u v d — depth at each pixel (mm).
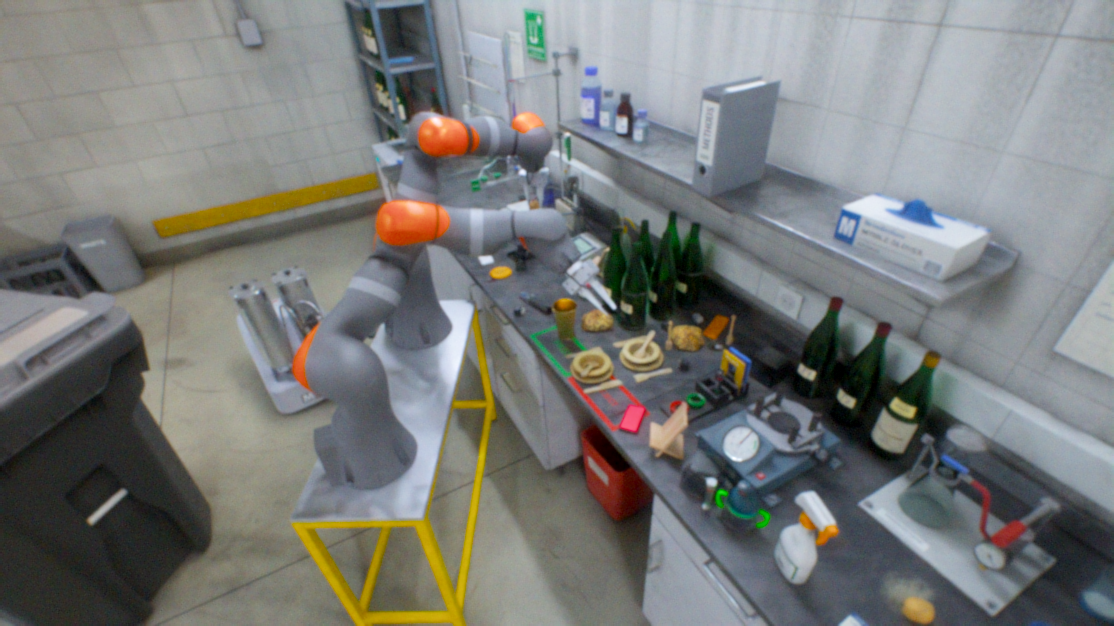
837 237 1183
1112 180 899
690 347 1667
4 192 3617
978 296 1147
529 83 2637
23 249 3827
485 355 2455
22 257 3800
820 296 1480
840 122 1287
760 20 1385
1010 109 988
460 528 2223
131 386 1780
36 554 1595
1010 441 1140
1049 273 1021
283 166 4348
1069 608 1008
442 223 1404
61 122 3570
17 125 3476
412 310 1939
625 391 1546
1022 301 1077
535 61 2508
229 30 3736
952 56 1040
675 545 1386
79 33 3391
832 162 1342
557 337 1771
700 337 1690
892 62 1140
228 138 4067
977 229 1037
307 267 4127
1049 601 1020
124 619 1914
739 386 1470
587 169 2370
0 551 1534
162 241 4217
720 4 1478
